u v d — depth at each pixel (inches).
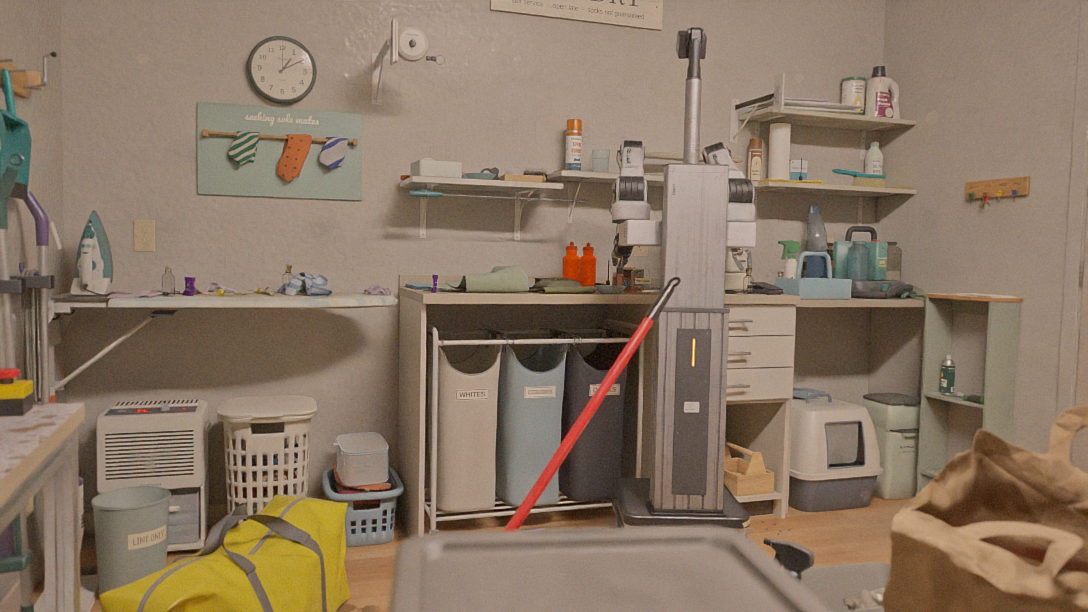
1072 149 117.68
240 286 120.35
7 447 47.46
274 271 121.75
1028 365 124.89
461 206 130.28
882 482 141.35
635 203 105.64
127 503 99.49
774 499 131.63
